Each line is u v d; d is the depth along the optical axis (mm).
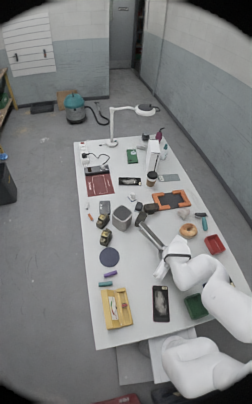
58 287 1570
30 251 1762
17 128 3094
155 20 3160
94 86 3565
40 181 2327
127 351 1285
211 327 1389
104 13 2598
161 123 3246
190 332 765
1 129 3085
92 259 894
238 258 1752
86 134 2981
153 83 3909
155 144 1183
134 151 1393
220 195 2248
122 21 4188
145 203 1109
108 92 3715
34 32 2598
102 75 3427
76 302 1502
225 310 352
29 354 1250
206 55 2136
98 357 1265
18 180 2332
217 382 341
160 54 3285
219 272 470
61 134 2973
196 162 2617
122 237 969
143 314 752
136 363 1236
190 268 563
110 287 818
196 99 2566
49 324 1390
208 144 2502
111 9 4028
